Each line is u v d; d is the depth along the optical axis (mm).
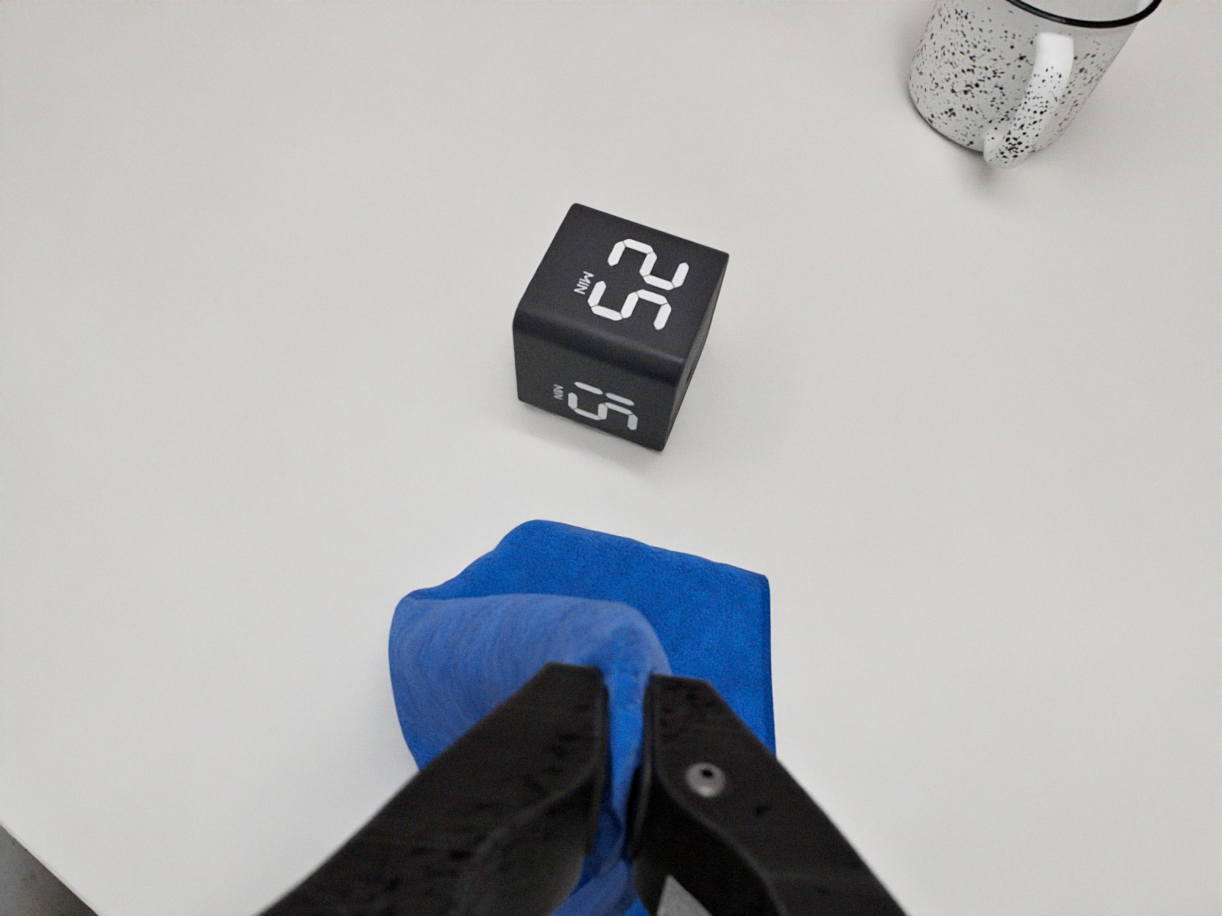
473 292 356
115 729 271
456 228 371
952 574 315
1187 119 437
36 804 259
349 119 396
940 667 299
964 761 285
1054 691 298
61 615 286
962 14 371
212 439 318
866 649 300
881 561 315
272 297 349
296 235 363
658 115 410
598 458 326
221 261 355
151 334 337
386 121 397
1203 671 304
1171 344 370
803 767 281
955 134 409
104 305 341
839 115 419
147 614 288
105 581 292
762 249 377
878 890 90
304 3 430
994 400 350
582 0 445
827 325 361
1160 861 275
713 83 423
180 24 417
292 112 395
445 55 419
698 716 114
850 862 93
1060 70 344
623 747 111
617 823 116
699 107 415
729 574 299
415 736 255
